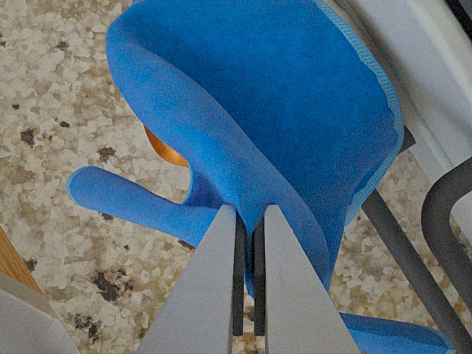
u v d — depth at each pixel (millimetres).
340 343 123
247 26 282
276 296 138
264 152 276
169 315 131
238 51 279
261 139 276
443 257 245
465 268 245
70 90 379
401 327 206
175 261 376
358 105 278
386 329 199
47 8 381
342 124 276
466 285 245
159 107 230
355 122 279
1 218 375
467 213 333
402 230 344
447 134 291
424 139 327
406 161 383
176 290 139
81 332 373
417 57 265
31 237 374
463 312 379
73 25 381
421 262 342
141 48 265
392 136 301
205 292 139
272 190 186
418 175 382
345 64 281
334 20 289
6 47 379
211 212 192
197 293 139
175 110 224
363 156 291
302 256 154
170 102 228
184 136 211
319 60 279
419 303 379
